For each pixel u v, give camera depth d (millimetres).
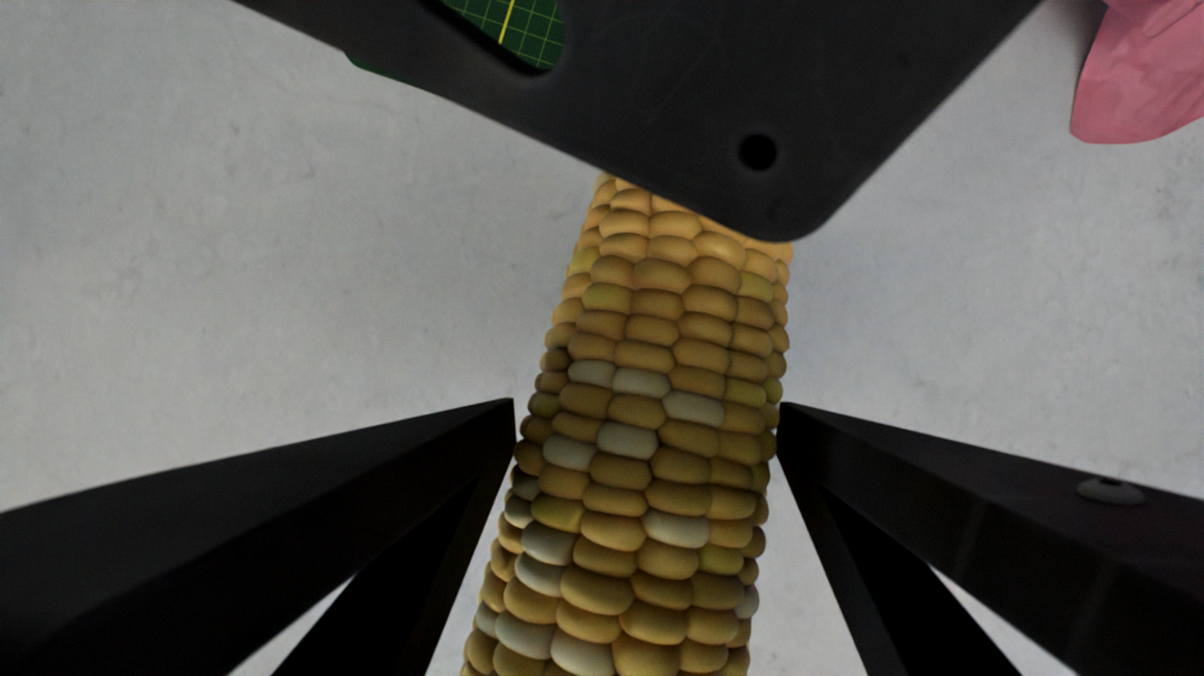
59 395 270
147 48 263
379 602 68
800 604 284
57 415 271
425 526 78
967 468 57
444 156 268
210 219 267
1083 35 273
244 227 268
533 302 273
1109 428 283
